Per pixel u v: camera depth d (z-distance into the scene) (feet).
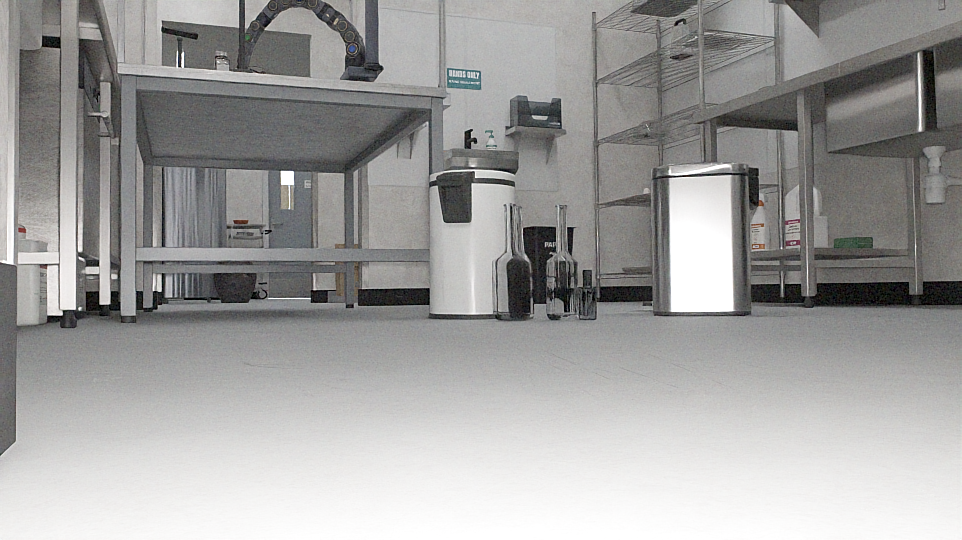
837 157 13.233
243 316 9.654
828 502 1.045
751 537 0.903
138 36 14.449
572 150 17.321
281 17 21.151
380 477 1.214
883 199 12.389
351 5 13.994
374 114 9.902
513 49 16.915
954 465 1.252
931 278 11.603
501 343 4.239
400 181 15.995
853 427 1.599
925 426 1.601
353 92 8.742
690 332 5.090
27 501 1.096
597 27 17.189
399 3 16.116
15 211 4.221
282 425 1.699
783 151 14.406
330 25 11.024
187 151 12.333
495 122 16.724
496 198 7.878
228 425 1.707
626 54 17.849
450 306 7.841
